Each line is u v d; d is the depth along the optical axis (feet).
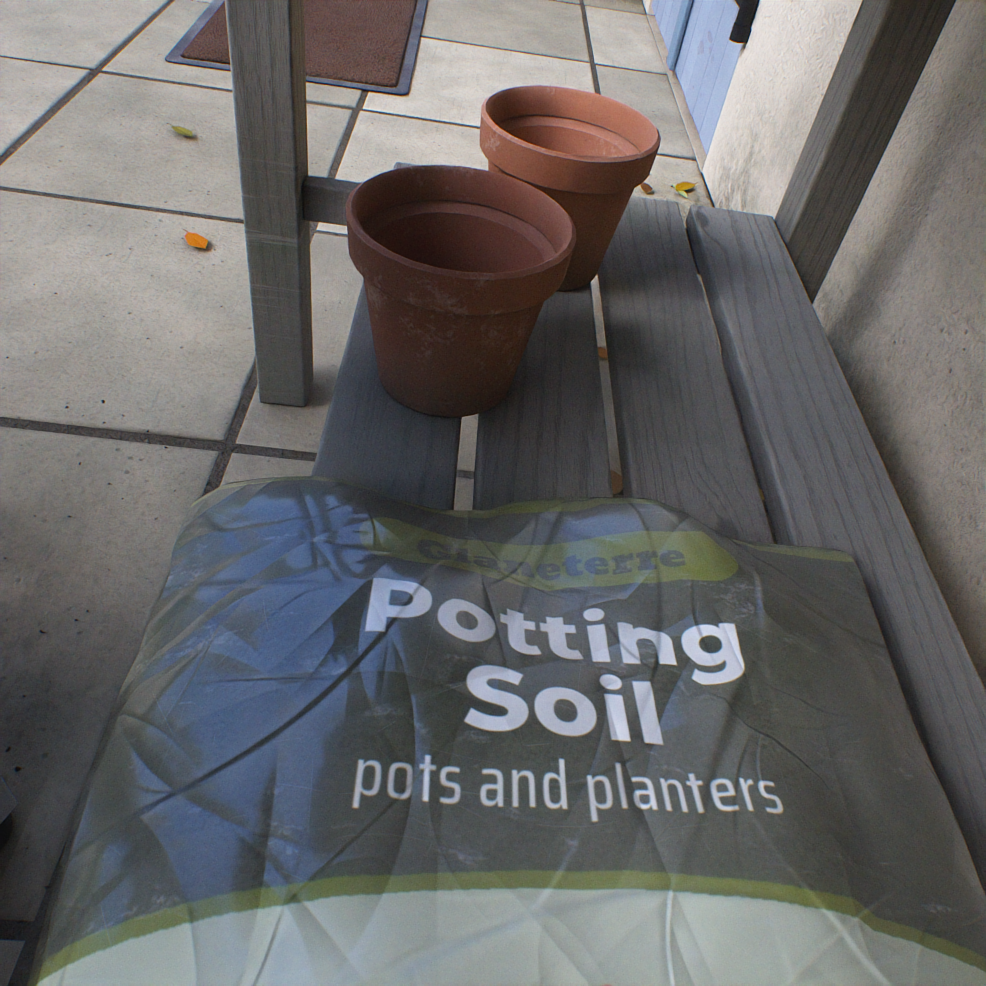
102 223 3.235
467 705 0.839
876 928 0.733
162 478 2.345
